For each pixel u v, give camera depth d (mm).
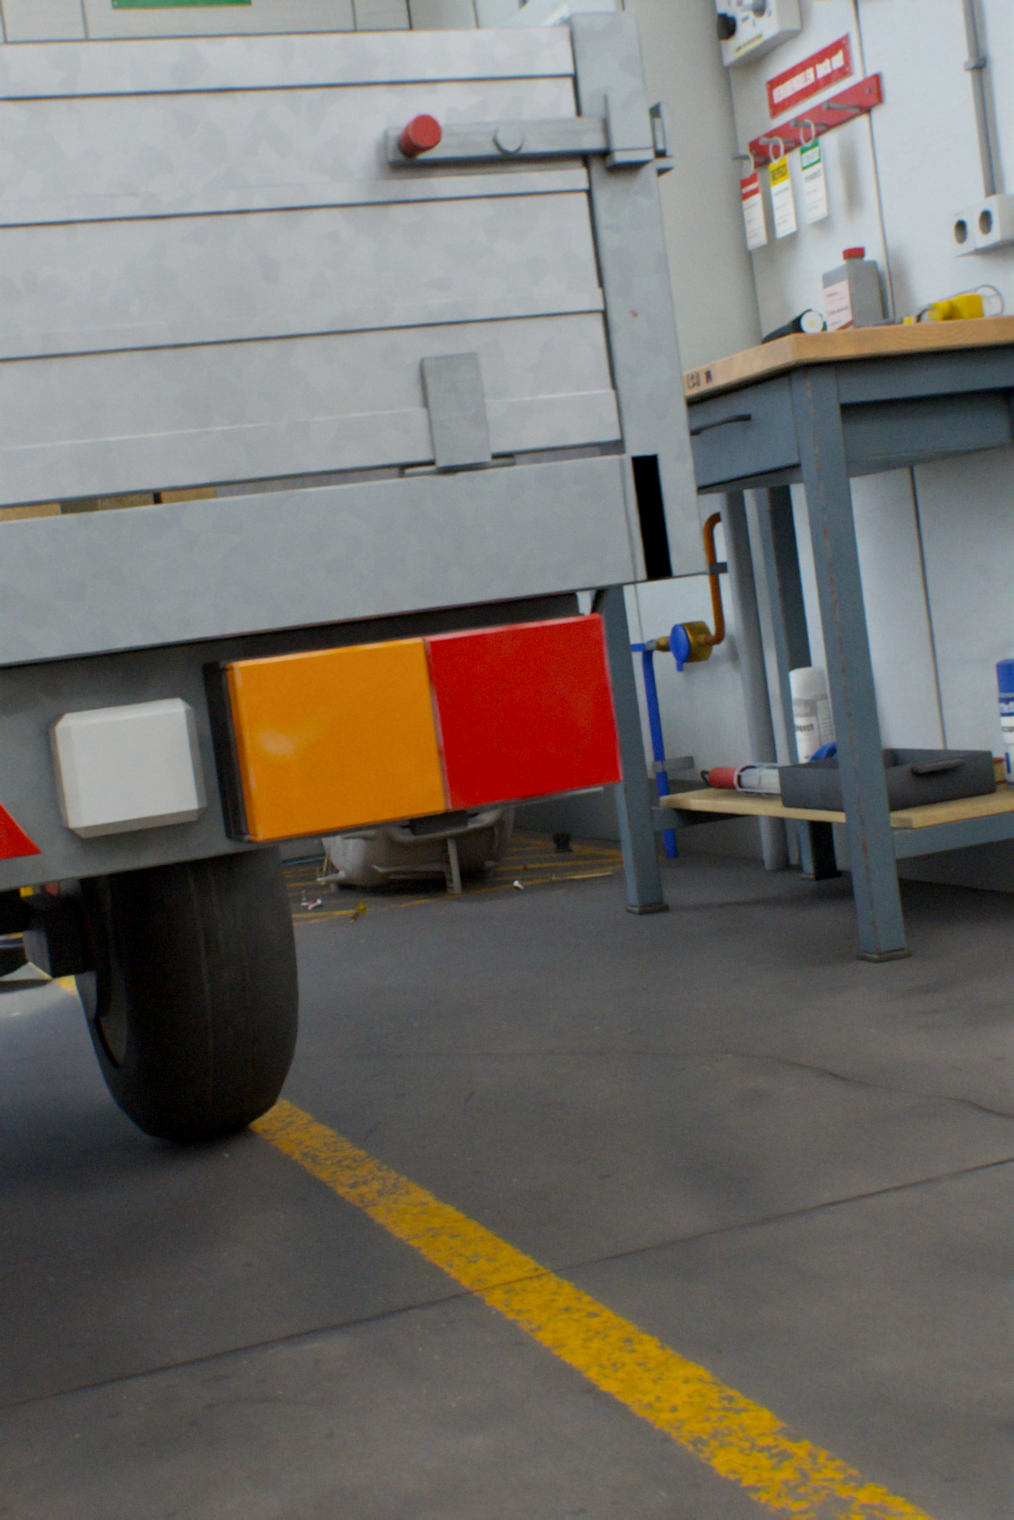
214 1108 2424
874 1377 1527
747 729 4402
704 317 4069
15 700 1417
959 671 3635
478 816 4552
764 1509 1332
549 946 3667
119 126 1371
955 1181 1978
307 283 1414
